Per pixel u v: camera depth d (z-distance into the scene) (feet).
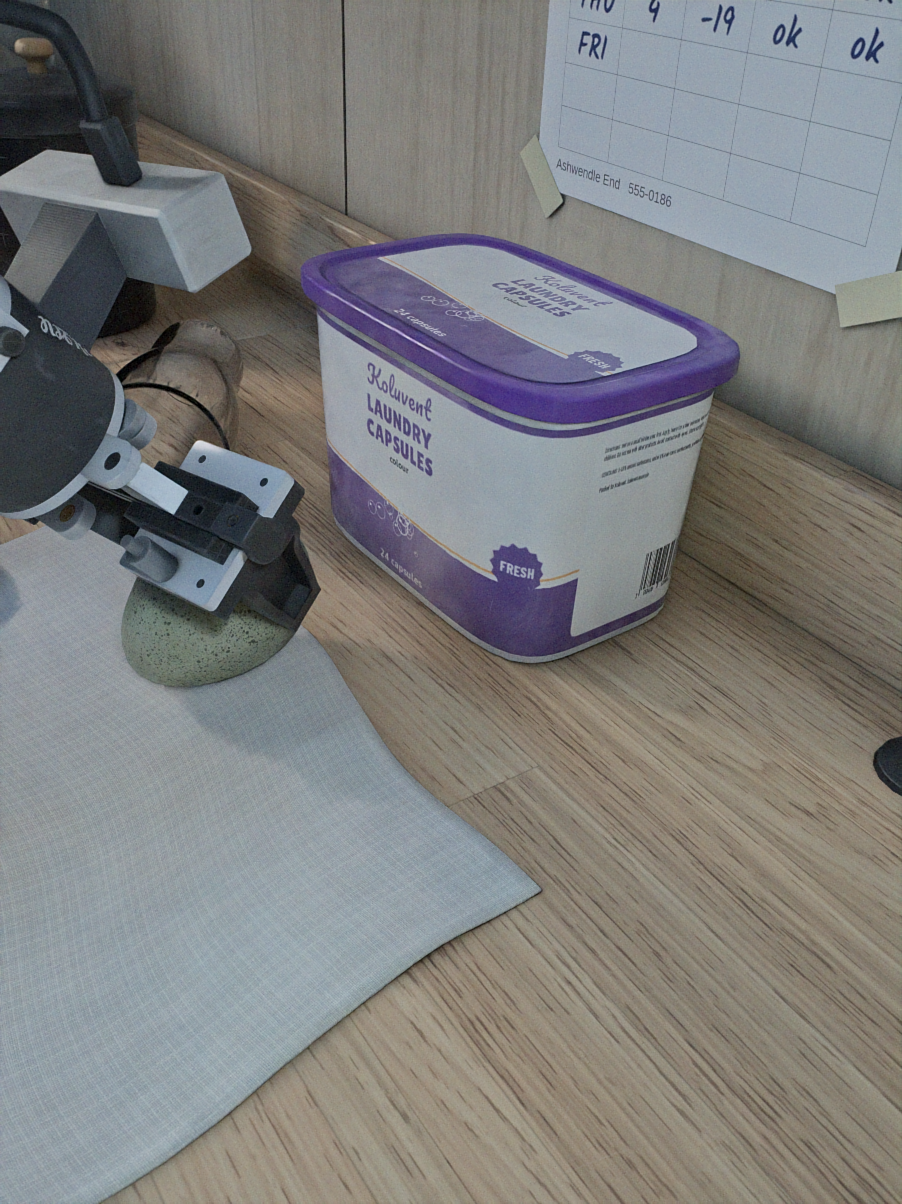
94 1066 0.945
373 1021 0.995
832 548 1.439
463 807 1.221
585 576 1.381
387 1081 0.947
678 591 1.597
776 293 1.473
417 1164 0.888
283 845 1.162
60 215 1.067
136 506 1.097
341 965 1.035
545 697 1.386
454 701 1.373
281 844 1.163
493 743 1.311
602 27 1.586
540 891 1.124
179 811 1.198
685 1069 0.966
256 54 2.482
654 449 1.328
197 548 1.032
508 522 1.323
